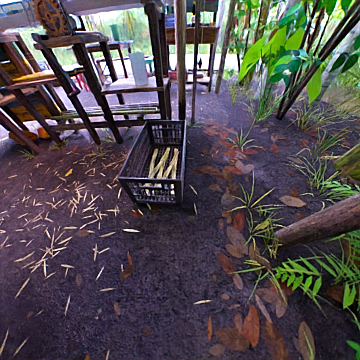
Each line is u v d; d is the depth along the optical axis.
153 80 0.887
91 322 0.423
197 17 0.714
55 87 3.089
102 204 0.755
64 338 0.391
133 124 1.006
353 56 0.609
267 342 0.377
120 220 0.690
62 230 0.653
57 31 0.578
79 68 0.823
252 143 1.079
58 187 0.847
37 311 0.436
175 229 0.655
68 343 0.384
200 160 0.970
